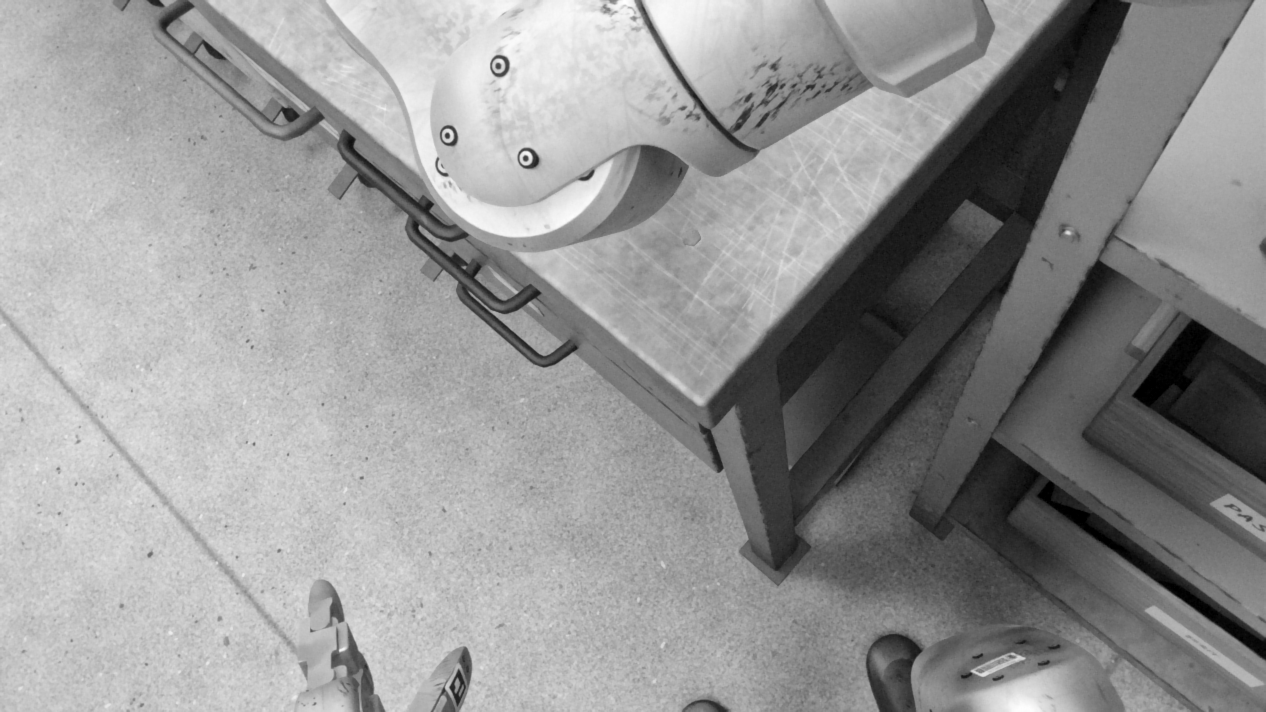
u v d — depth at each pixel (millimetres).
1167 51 372
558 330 896
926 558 1220
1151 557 1027
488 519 1332
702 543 1272
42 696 1353
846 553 1238
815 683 1193
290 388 1450
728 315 456
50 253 1609
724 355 450
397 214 1522
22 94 1738
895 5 174
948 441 908
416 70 219
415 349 1437
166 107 1673
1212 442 747
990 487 1119
